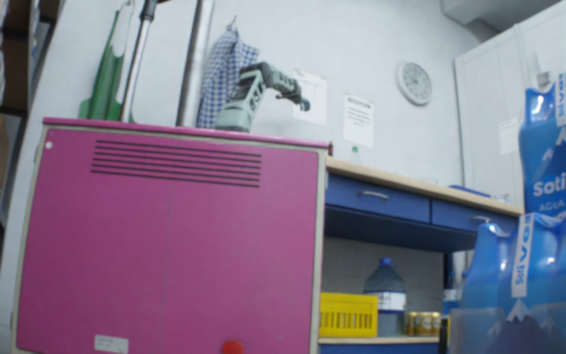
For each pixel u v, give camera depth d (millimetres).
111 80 2028
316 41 2689
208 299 732
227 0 2454
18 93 1597
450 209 2052
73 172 757
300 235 782
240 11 2478
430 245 2428
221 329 722
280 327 735
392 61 2968
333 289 2362
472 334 666
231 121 1483
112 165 770
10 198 1629
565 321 532
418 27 3201
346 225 2030
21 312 679
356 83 2762
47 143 763
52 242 720
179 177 781
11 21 1140
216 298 734
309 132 2511
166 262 739
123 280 721
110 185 760
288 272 762
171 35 2243
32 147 1806
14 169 1690
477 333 657
